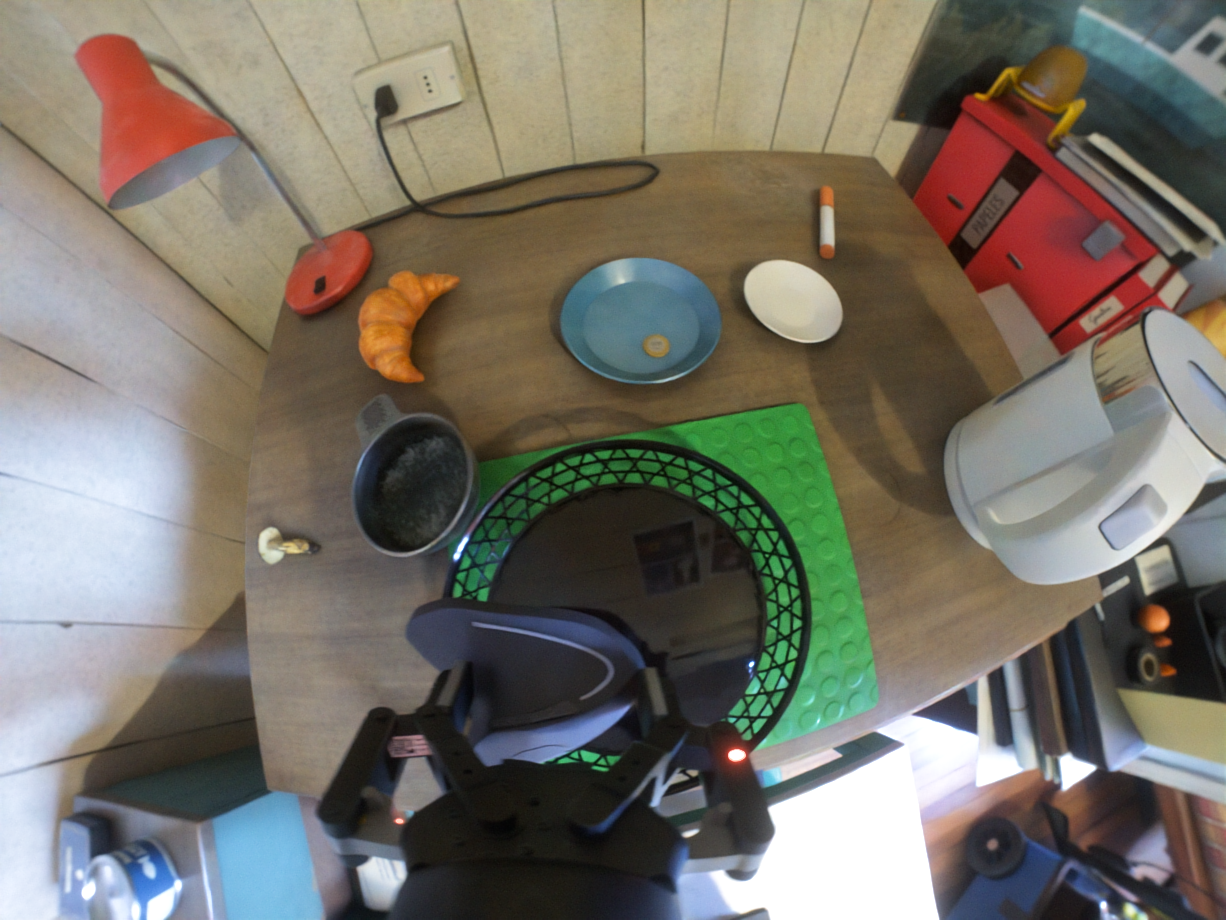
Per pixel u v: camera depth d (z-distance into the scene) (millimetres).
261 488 373
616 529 335
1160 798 447
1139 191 257
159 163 198
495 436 374
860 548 322
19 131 213
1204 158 236
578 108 462
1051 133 313
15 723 188
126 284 384
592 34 361
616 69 411
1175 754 325
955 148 436
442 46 326
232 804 256
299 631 323
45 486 267
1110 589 347
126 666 319
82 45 111
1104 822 620
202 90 211
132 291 395
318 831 501
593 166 495
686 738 142
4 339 229
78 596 283
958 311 397
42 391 270
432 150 475
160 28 209
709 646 301
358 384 404
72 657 258
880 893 227
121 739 280
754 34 367
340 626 324
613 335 395
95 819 194
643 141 527
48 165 253
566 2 318
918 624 294
